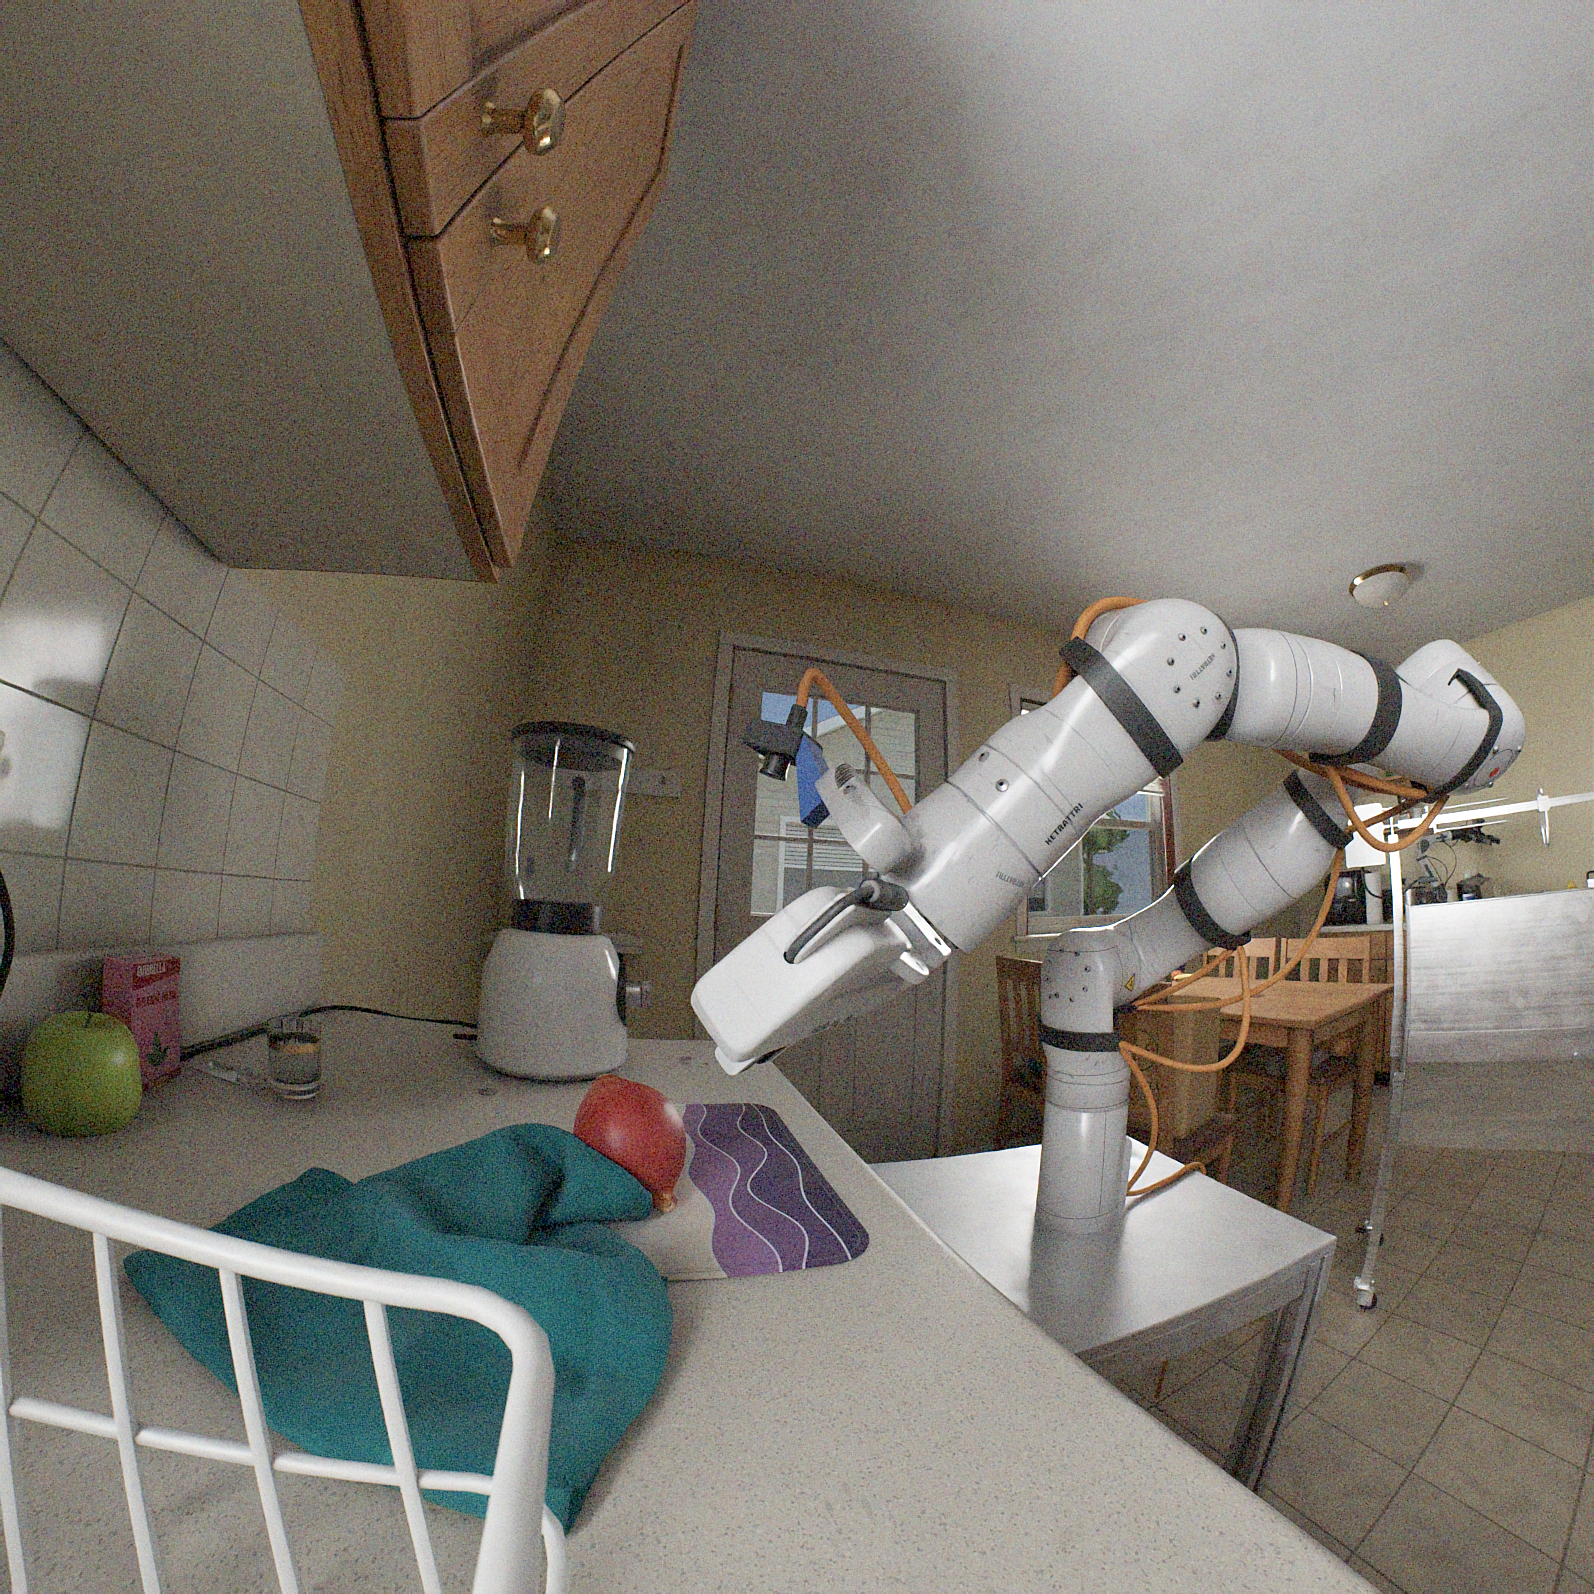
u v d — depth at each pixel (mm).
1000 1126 1941
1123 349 1128
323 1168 216
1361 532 1565
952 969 2180
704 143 705
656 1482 98
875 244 942
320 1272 55
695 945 1910
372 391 231
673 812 1976
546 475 1622
